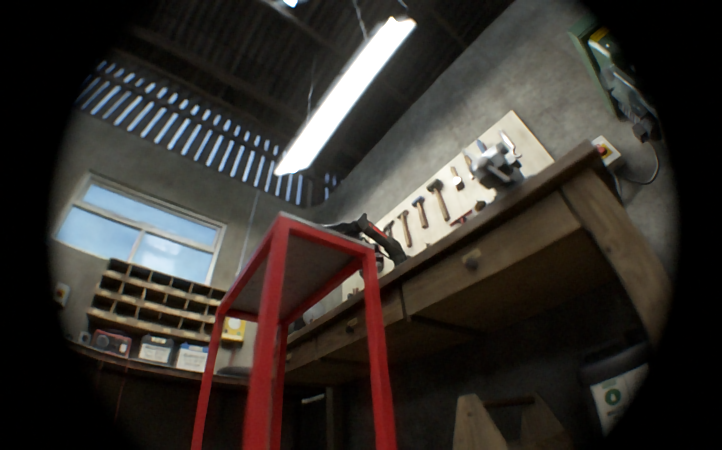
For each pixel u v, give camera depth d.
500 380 1.181
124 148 2.501
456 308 0.963
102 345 1.458
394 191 2.405
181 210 2.647
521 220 0.740
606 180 0.677
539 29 1.674
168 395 1.769
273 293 0.634
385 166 2.684
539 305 1.020
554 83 1.467
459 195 1.761
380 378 0.676
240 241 2.855
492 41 2.038
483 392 1.220
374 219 2.503
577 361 0.969
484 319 1.080
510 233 0.754
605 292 0.976
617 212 0.548
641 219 0.941
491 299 0.927
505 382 1.160
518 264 0.751
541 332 1.121
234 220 2.943
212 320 2.084
